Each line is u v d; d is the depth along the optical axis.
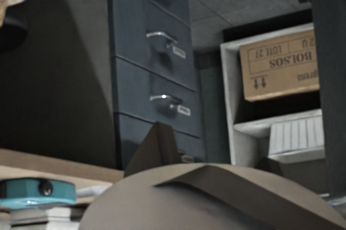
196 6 2.820
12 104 1.674
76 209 1.732
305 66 2.879
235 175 0.143
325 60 2.110
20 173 1.191
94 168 1.351
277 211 0.132
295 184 0.154
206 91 3.415
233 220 0.133
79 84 1.591
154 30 1.759
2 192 1.230
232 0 2.786
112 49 1.568
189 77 1.904
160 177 0.143
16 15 1.356
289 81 2.900
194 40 3.227
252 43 3.006
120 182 0.147
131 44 1.636
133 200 0.139
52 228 1.632
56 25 1.652
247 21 3.035
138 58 1.656
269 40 2.973
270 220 0.129
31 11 1.696
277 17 2.994
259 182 0.146
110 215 0.139
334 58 2.053
